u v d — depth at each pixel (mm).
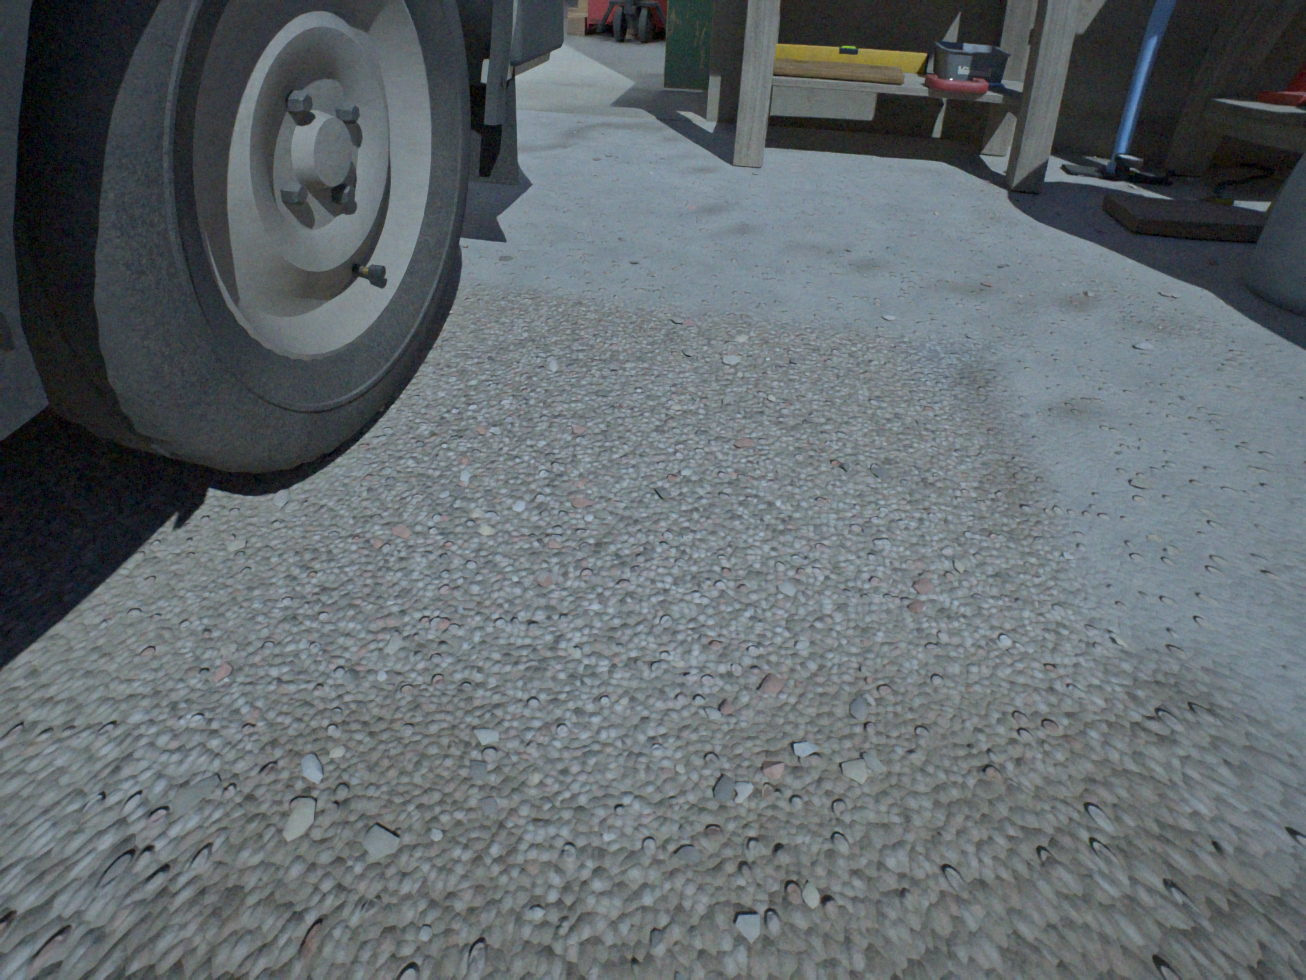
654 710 516
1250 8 1694
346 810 443
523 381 907
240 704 505
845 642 571
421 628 577
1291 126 1537
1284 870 469
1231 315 1107
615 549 661
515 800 452
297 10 649
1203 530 682
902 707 514
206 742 479
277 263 656
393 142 863
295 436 654
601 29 3968
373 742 485
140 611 575
